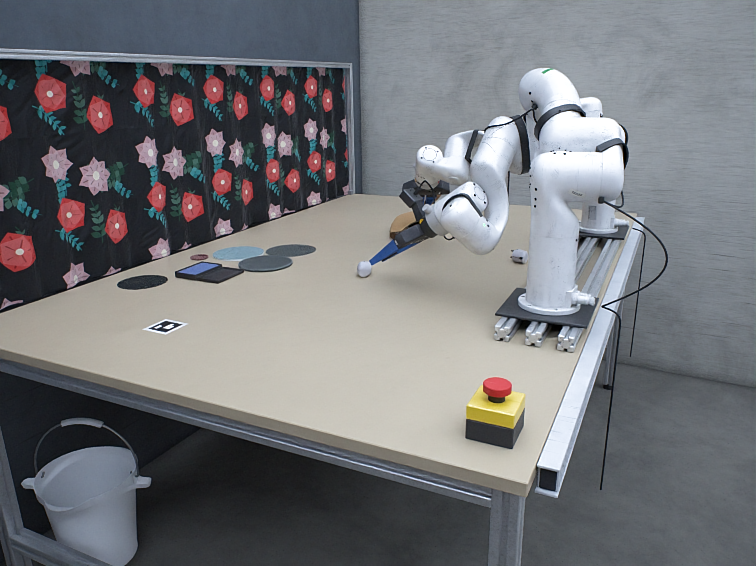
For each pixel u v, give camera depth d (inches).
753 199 92.57
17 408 64.58
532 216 48.49
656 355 105.68
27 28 60.17
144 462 81.41
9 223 55.44
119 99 64.70
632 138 97.90
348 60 112.29
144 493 76.07
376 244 76.56
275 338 48.79
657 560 64.37
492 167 53.76
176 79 71.49
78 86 59.88
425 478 34.32
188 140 74.20
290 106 92.20
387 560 64.88
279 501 74.27
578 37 97.42
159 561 65.18
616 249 71.08
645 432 87.64
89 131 61.64
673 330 103.23
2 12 57.91
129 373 43.21
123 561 64.51
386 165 119.34
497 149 54.41
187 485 77.47
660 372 105.43
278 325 51.39
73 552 54.52
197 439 87.48
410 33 109.81
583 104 60.92
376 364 44.05
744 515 70.79
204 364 44.43
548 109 51.13
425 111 112.60
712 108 91.73
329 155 104.66
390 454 34.06
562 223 47.01
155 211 70.40
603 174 45.19
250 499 74.70
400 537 68.13
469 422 34.31
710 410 93.18
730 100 90.41
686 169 95.60
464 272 64.89
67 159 60.24
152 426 81.81
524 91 54.52
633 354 107.46
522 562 64.35
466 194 52.69
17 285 57.15
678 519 70.29
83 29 65.40
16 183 55.46
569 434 35.25
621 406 94.68
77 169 61.21
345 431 35.65
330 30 105.93
